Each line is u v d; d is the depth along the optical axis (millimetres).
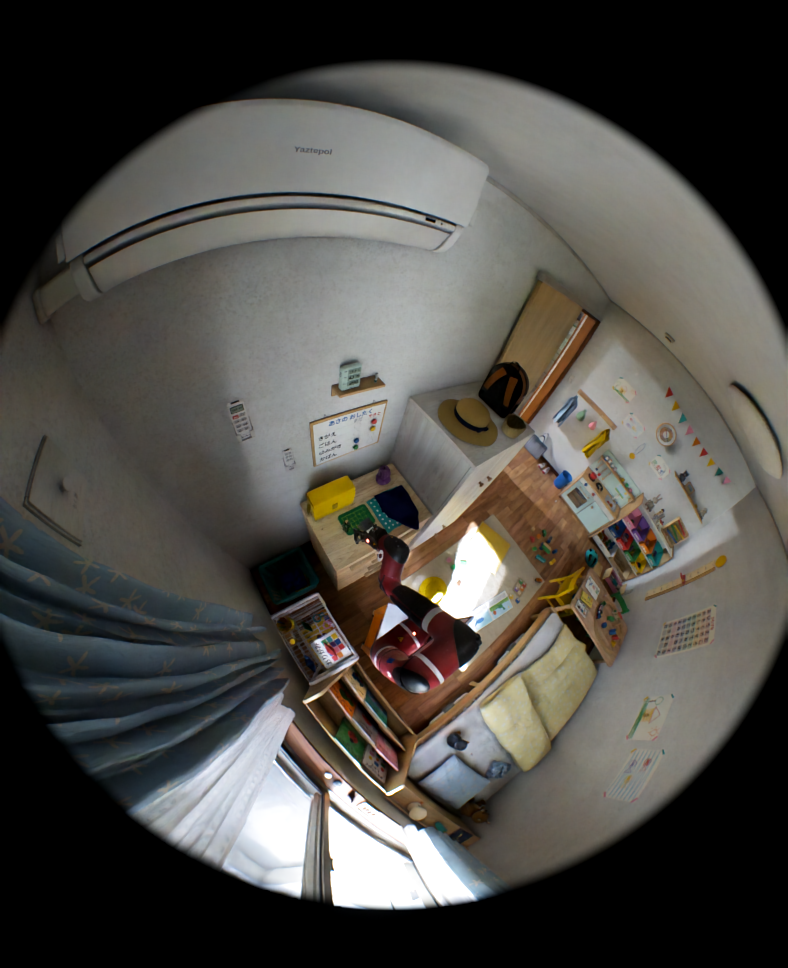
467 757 978
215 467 815
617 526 2401
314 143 106
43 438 121
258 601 1476
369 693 1138
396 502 1430
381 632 1155
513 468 3058
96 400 311
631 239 236
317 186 187
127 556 362
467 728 1124
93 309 164
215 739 180
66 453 200
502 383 1179
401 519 1381
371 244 493
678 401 1353
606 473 2468
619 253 390
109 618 152
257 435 846
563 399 2670
